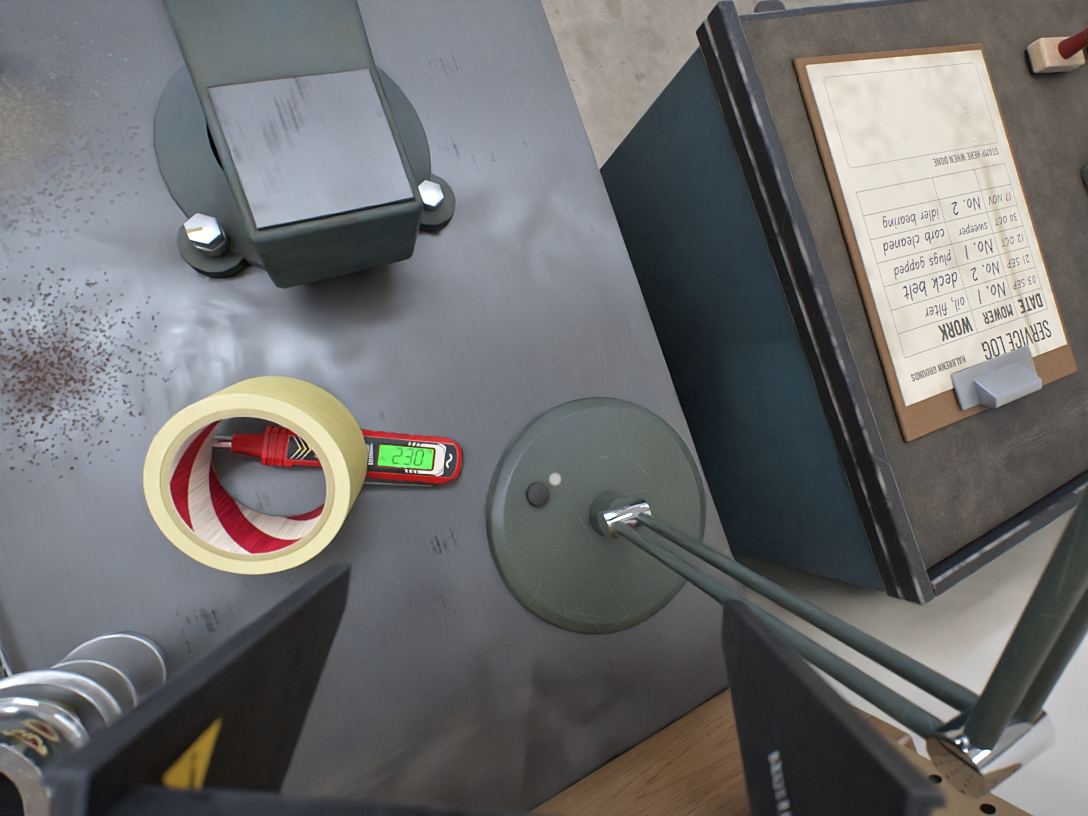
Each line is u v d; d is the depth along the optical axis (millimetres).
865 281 452
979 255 496
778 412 509
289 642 107
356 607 367
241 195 269
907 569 429
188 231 325
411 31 415
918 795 70
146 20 359
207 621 339
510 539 385
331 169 281
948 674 425
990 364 483
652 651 431
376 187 287
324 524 308
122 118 350
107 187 344
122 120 350
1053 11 575
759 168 433
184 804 63
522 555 386
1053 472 509
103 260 339
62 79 341
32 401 322
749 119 427
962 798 266
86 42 347
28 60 336
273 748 104
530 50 445
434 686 378
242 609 346
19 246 327
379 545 375
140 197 349
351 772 357
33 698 224
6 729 201
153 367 343
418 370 394
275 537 325
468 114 423
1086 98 579
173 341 347
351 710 360
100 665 279
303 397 310
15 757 196
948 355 472
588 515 401
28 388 321
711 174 488
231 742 88
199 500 317
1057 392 521
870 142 466
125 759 64
